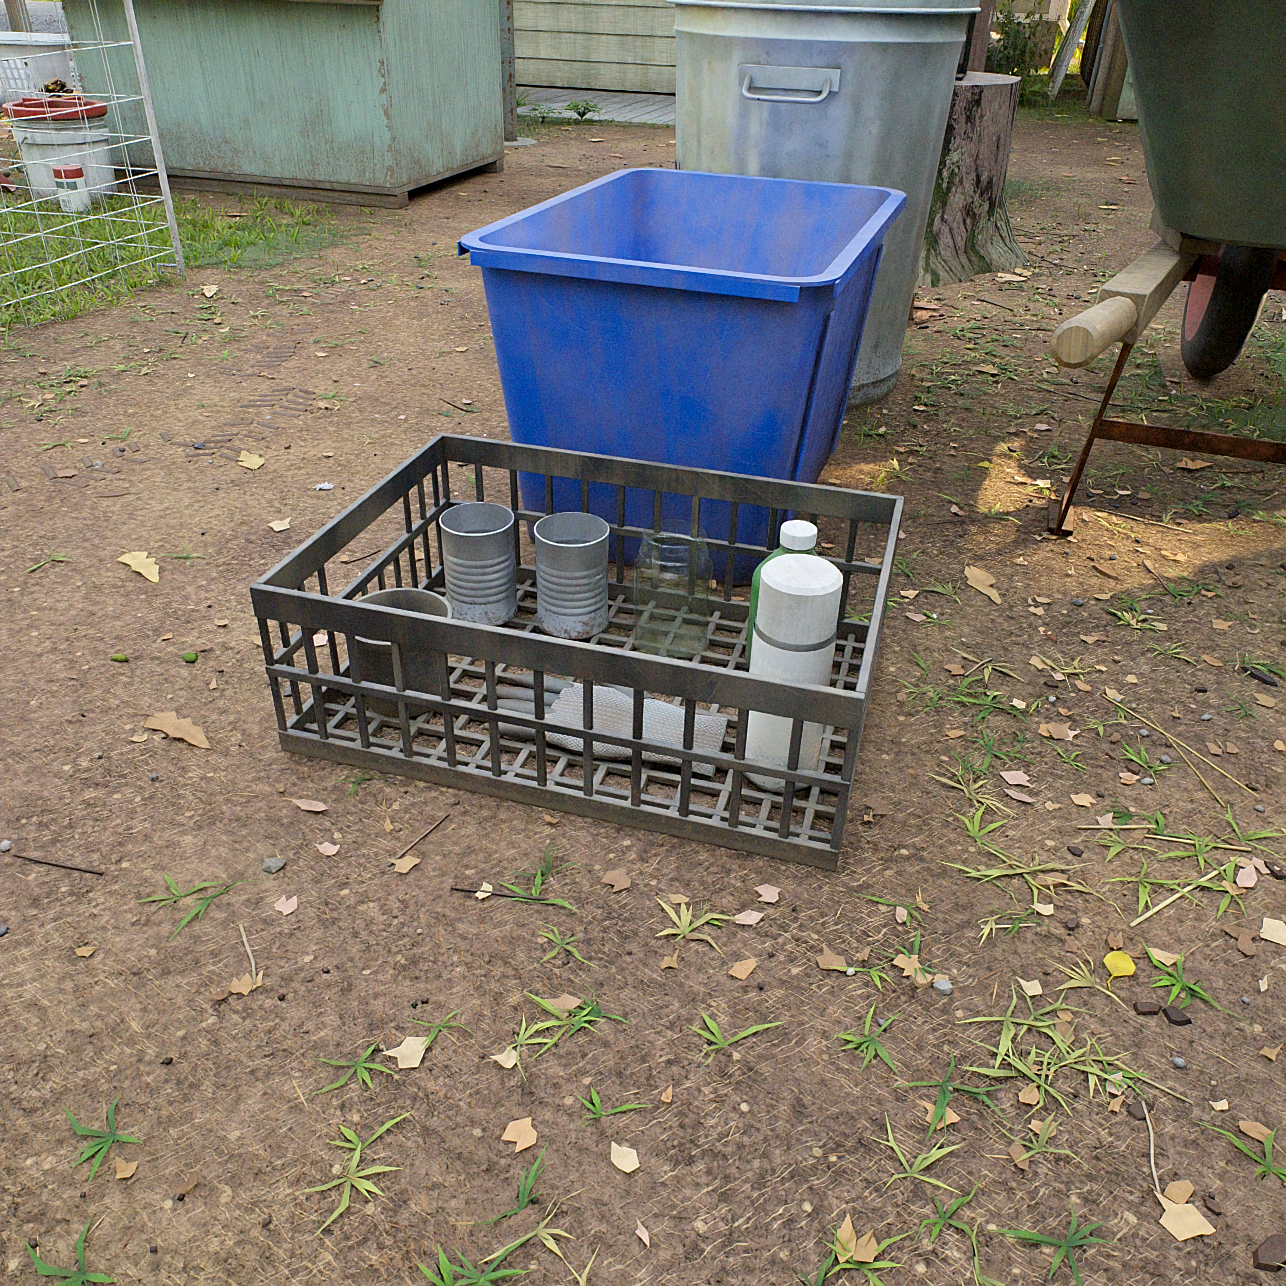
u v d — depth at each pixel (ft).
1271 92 3.493
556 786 2.923
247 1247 1.933
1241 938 2.604
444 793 2.996
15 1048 2.269
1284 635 3.836
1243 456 4.135
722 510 3.848
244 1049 2.281
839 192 4.712
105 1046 2.279
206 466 4.853
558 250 4.255
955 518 4.590
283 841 2.818
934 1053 2.316
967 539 4.423
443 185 10.989
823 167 4.972
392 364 6.132
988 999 2.442
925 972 2.503
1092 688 3.520
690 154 5.303
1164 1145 2.147
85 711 3.275
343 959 2.492
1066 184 12.025
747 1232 1.978
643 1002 2.410
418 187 10.858
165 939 2.529
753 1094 2.221
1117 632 3.825
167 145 10.217
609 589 3.910
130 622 3.714
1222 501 4.810
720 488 3.575
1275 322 7.365
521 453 3.722
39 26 30.936
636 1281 1.900
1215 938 2.614
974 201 8.101
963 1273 1.926
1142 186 12.040
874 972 2.491
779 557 2.774
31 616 3.731
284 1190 2.023
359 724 2.998
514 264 3.498
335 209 9.816
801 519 4.543
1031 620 3.881
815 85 4.759
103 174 9.761
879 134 4.919
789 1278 1.911
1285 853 2.876
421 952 2.515
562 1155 2.097
